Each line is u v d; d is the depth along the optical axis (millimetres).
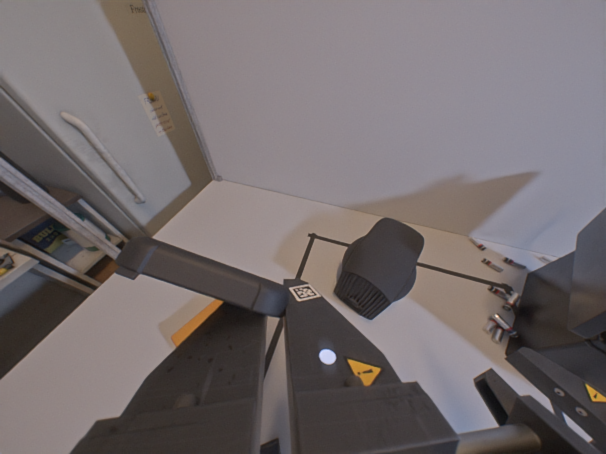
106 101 578
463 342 422
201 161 1014
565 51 310
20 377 362
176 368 59
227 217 649
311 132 533
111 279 493
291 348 67
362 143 513
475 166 470
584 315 286
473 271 540
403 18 336
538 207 495
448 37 336
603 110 343
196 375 57
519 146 416
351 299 430
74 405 339
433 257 567
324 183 647
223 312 85
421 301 480
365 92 429
